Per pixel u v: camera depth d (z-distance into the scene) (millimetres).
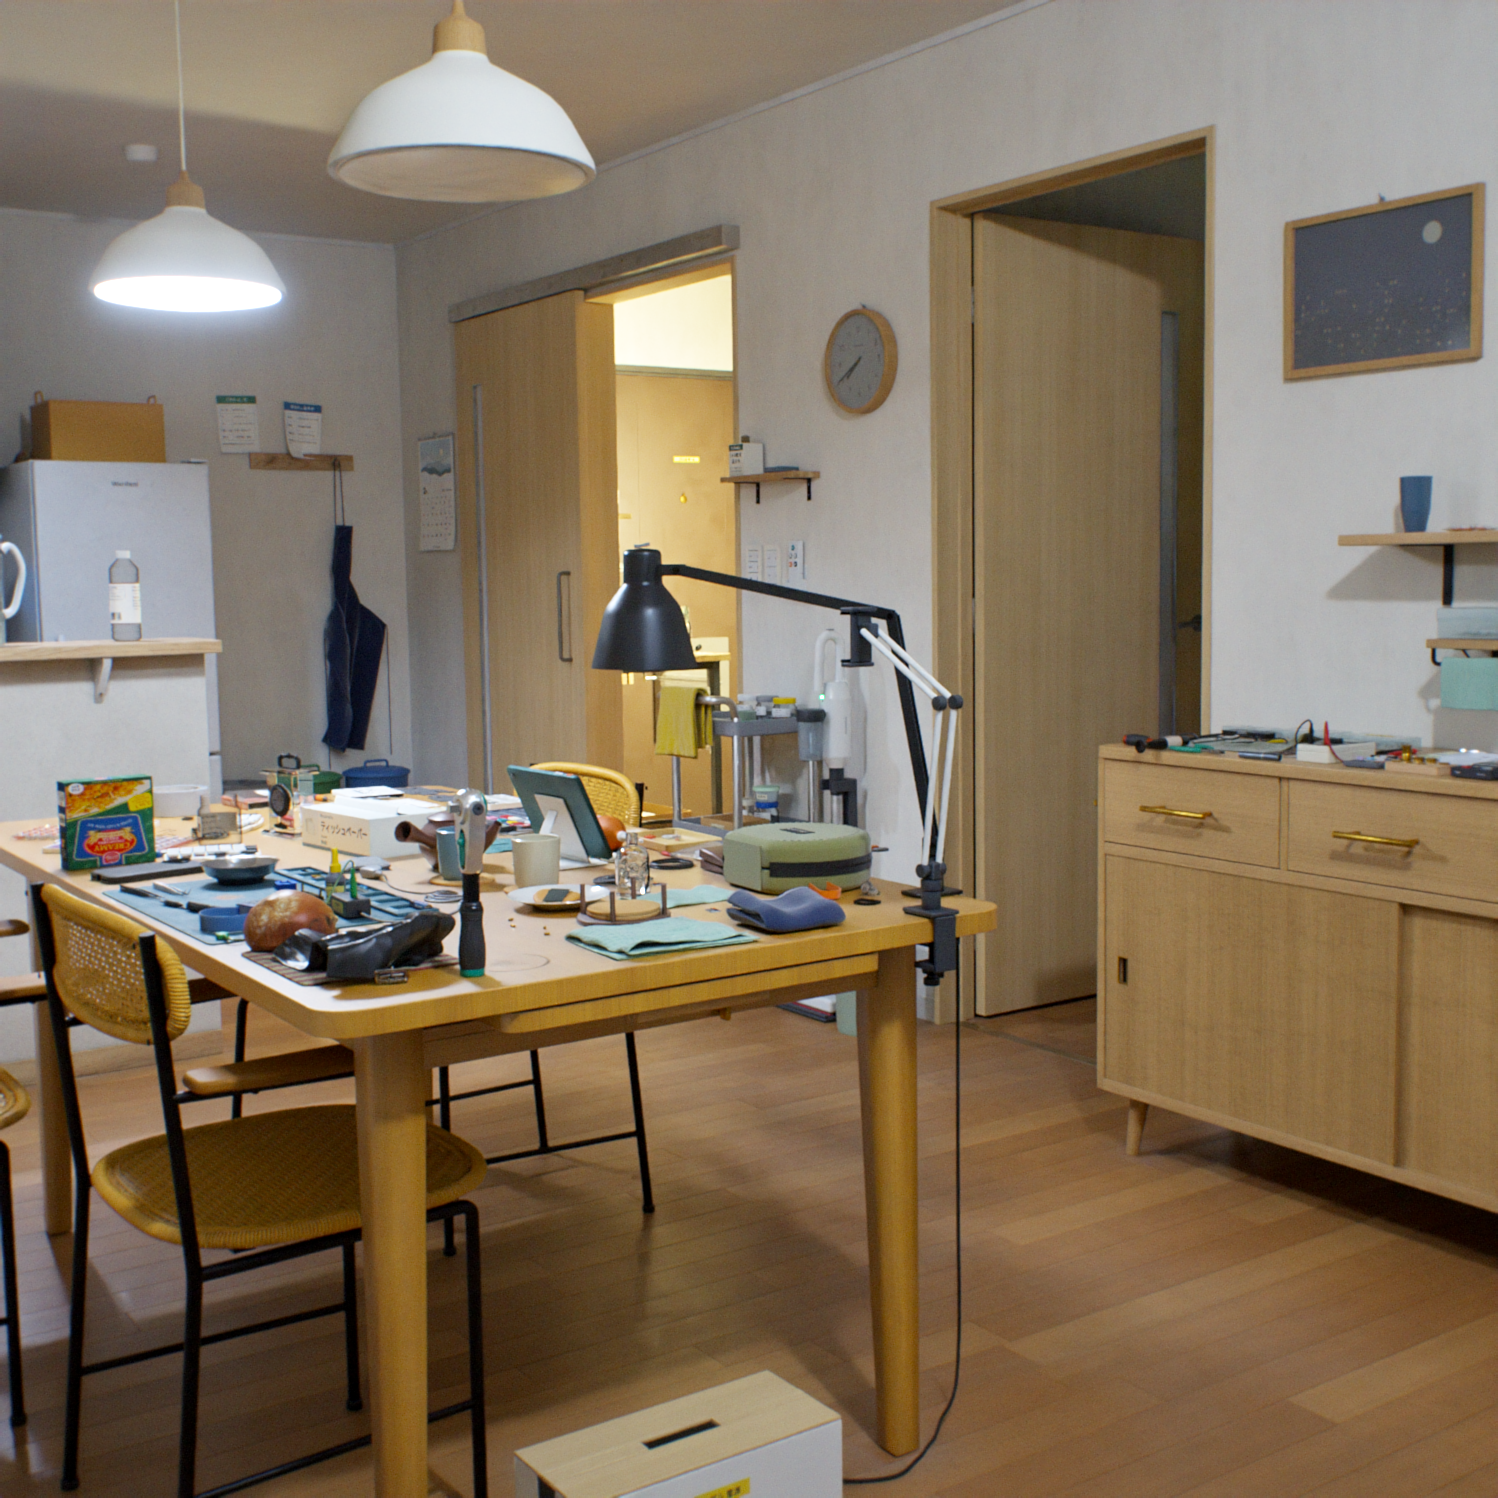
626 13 4081
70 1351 2270
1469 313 3182
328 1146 2284
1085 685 4678
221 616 6625
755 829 2458
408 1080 1898
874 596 4632
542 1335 2719
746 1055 4267
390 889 2444
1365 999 2986
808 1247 3055
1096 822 4737
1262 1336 2676
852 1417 2441
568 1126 3742
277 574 6733
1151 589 4792
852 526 4688
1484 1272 2903
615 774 3235
